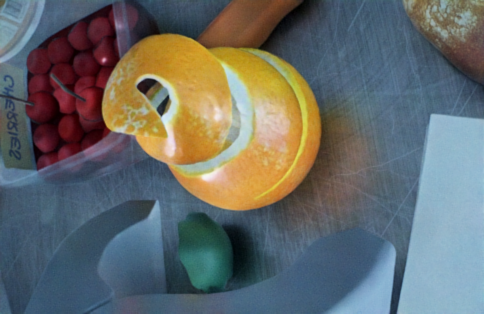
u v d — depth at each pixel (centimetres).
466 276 28.7
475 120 29.4
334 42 36.5
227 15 37.1
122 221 23.1
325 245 21.9
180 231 34.2
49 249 43.1
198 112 26.1
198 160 27.7
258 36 36.8
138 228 23.0
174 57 26.2
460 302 28.6
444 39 29.9
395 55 34.9
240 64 29.3
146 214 24.0
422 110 33.9
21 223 44.5
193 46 26.7
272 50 38.1
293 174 31.6
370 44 35.6
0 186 45.9
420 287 29.5
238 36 36.7
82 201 42.4
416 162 33.7
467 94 33.0
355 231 23.6
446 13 29.2
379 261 21.4
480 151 29.2
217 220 38.0
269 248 36.4
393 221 33.8
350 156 35.2
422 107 33.9
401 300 29.7
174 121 26.2
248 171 30.3
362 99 35.4
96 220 23.2
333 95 36.1
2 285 44.6
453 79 33.4
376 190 34.4
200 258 33.6
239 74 29.0
